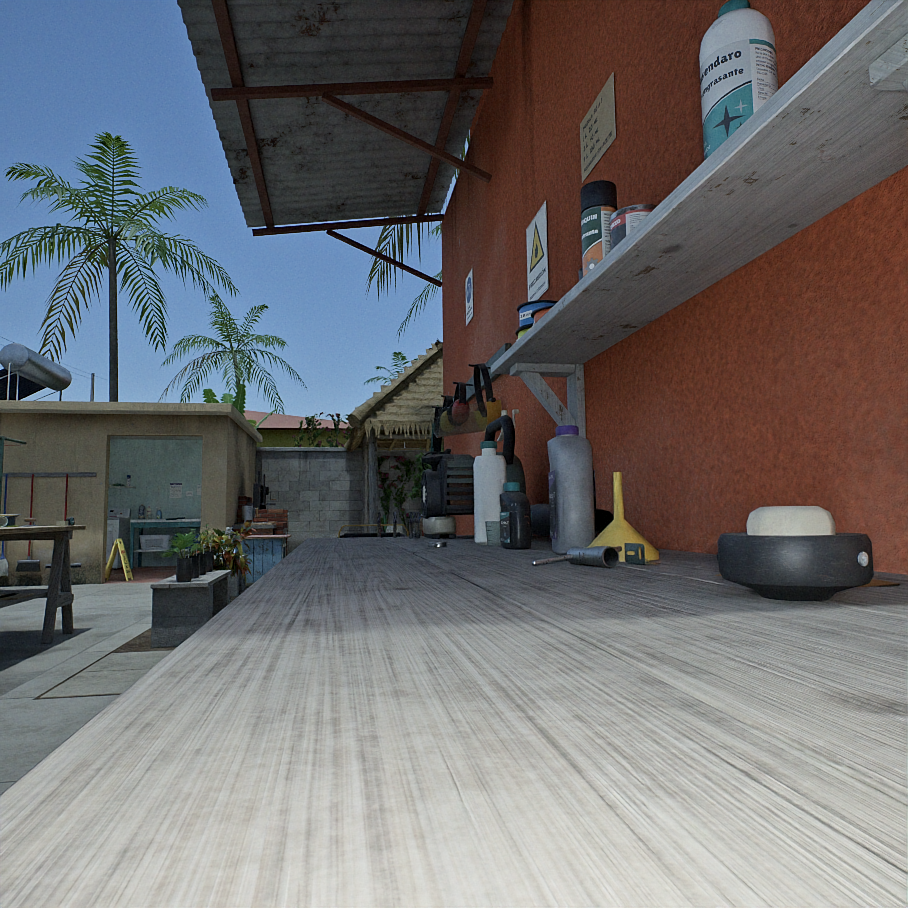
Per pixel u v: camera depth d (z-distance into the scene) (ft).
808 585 1.581
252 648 1.164
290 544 43.337
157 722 0.752
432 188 11.697
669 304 3.831
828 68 1.794
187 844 0.471
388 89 8.248
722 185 2.433
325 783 0.575
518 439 7.256
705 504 3.578
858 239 2.534
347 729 0.719
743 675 0.930
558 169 5.975
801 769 0.592
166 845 0.470
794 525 1.661
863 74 1.820
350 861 0.445
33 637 17.060
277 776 0.592
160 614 15.576
